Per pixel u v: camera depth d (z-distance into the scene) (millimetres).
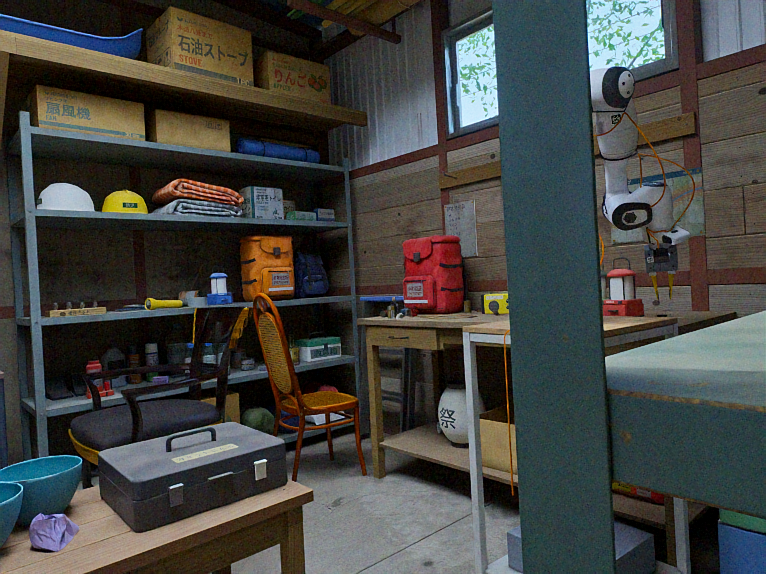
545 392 191
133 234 3042
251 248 3125
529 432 197
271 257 3186
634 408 171
